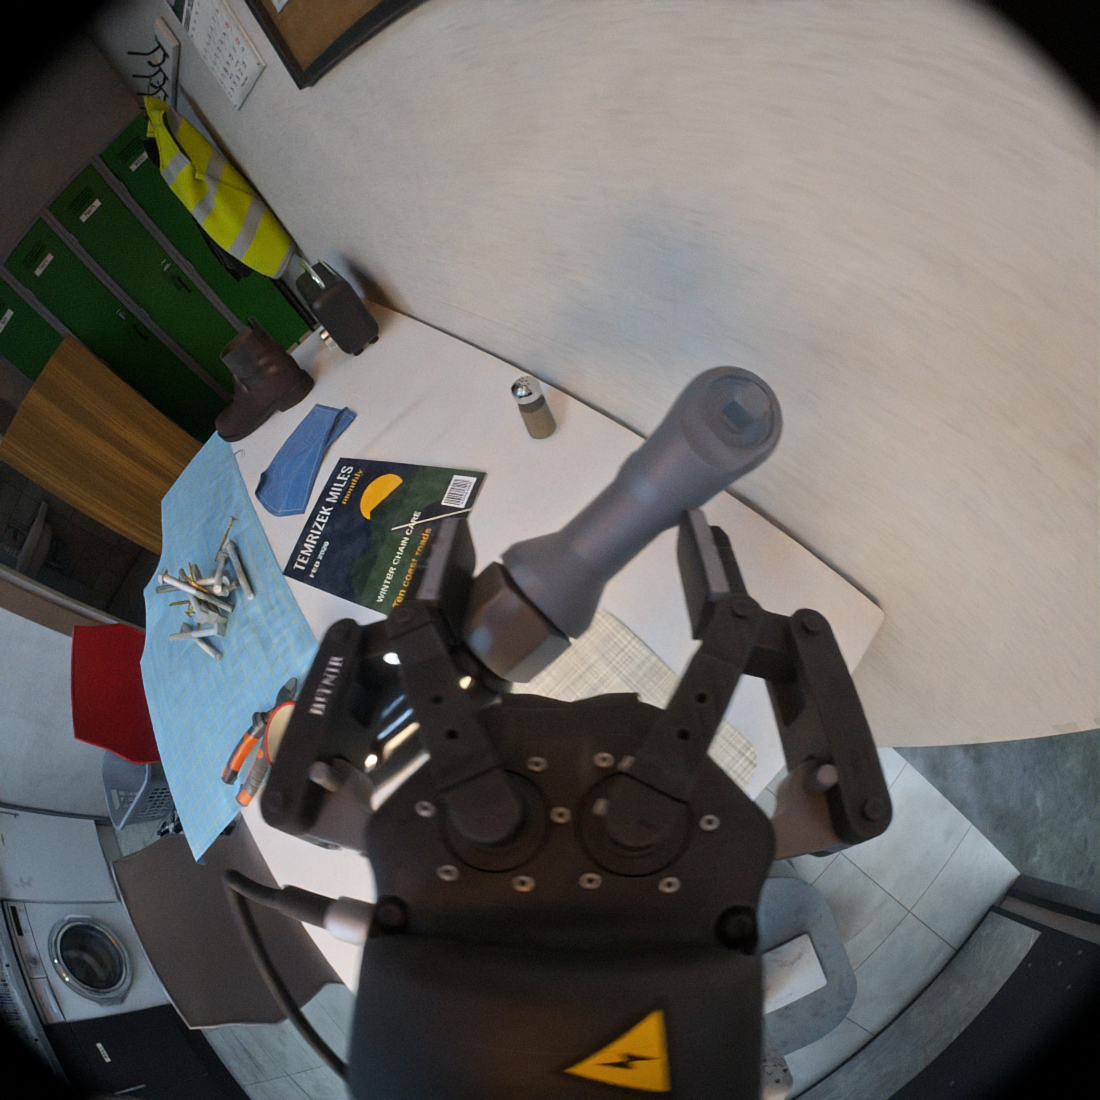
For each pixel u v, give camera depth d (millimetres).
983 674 262
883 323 169
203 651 551
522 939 54
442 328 709
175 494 783
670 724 78
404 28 154
